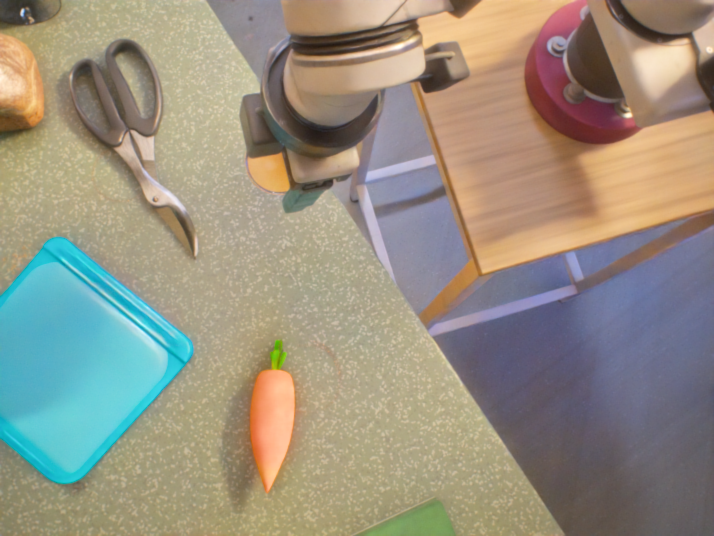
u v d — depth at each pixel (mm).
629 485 1597
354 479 701
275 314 733
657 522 1583
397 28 308
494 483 708
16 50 697
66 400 696
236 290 737
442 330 1516
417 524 662
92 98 775
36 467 682
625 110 817
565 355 1656
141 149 756
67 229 741
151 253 740
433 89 435
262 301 736
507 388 1630
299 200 506
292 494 694
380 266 752
